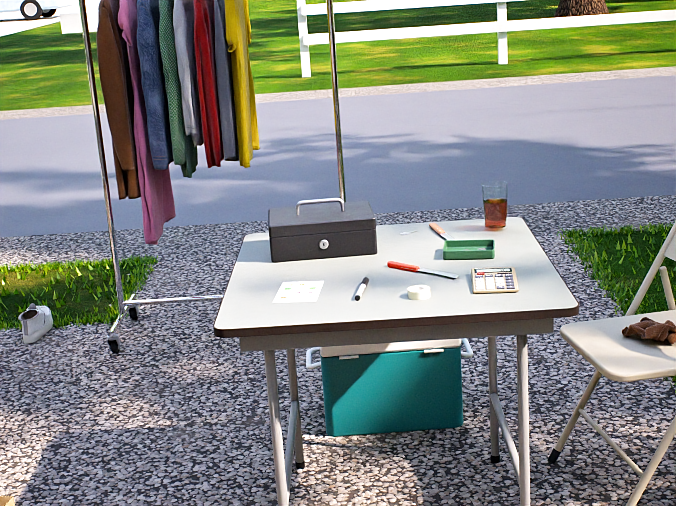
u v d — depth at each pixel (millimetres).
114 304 4719
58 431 3513
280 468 2467
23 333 4342
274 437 2446
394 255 2739
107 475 3188
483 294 2392
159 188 4197
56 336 4418
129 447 3361
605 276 4687
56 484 3154
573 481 2966
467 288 2441
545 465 3066
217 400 3671
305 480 3075
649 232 5326
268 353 2388
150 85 3847
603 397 3485
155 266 5329
